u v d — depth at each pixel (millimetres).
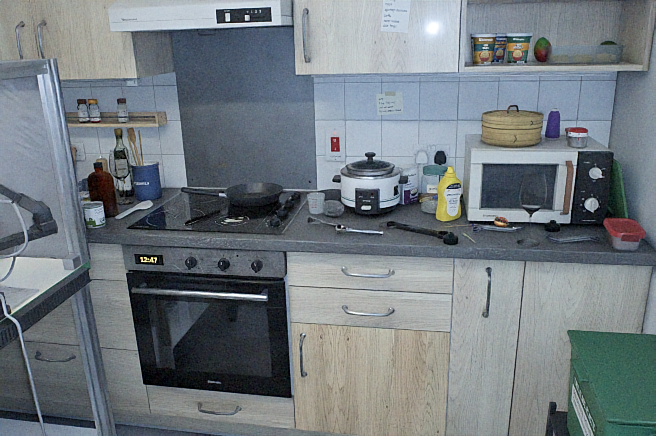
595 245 1707
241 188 2340
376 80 2209
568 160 1797
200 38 2280
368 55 1873
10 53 2103
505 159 1833
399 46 1846
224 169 2443
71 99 2470
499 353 1859
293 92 2282
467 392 1927
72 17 2014
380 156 2305
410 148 2270
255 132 2365
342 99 2257
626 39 1903
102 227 2006
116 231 1959
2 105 1645
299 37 1894
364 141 2295
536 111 2138
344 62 1894
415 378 1947
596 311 1753
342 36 1868
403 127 2248
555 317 1784
